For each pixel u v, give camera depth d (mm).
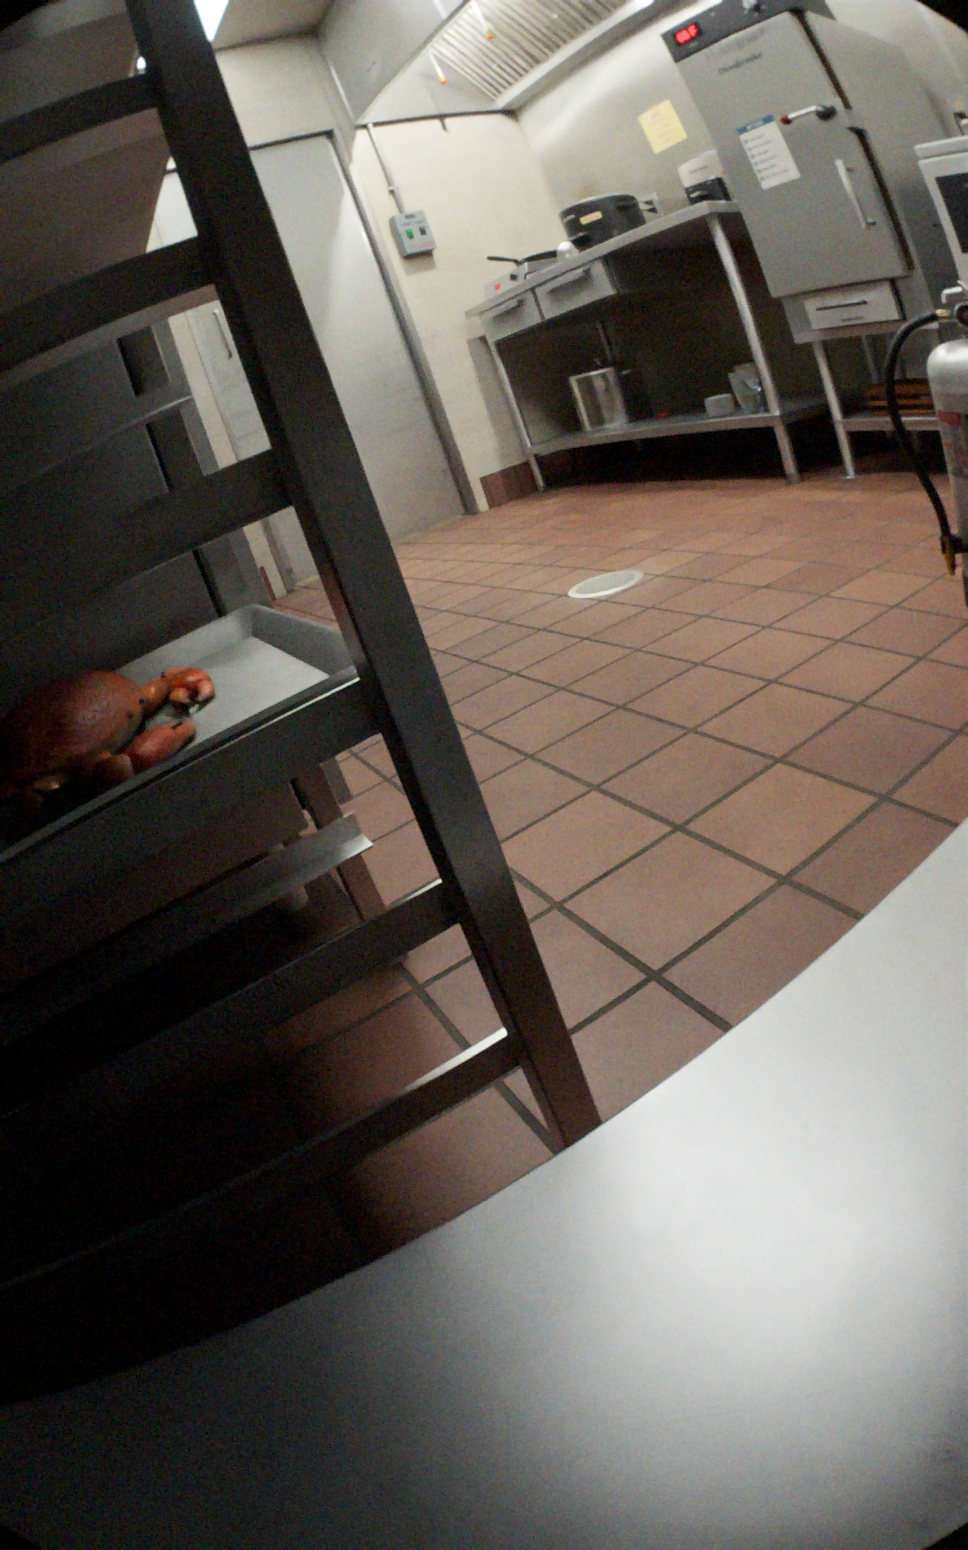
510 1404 177
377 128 2696
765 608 1309
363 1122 385
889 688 927
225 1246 507
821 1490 120
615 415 3021
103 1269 336
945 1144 203
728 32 1294
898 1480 112
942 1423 121
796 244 1667
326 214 2794
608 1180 246
